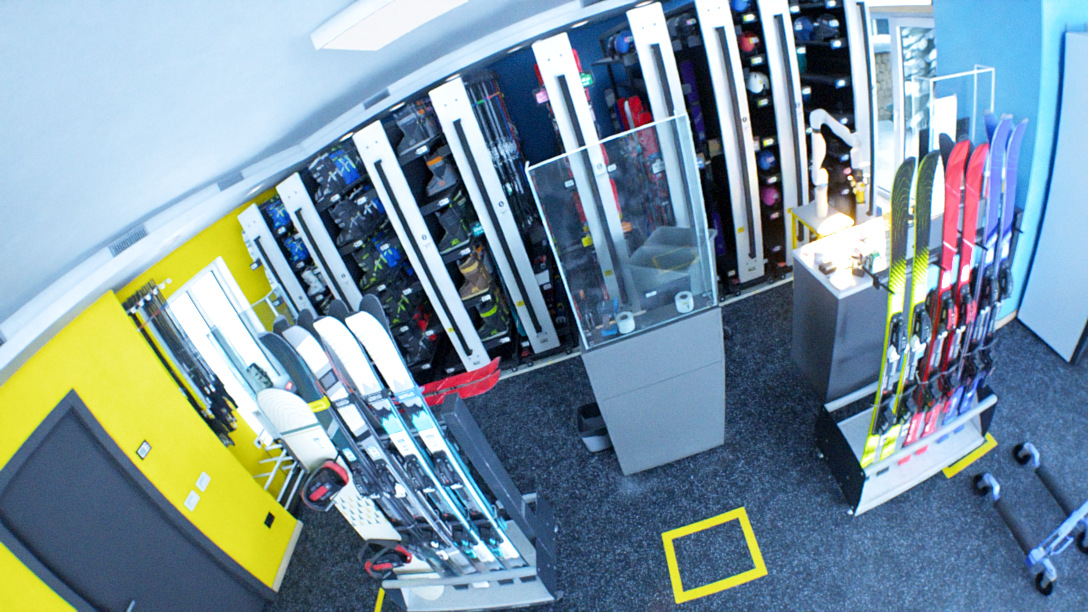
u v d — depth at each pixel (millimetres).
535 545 1885
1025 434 1225
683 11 2730
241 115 1430
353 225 3144
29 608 671
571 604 1868
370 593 2265
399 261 3733
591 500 2361
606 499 2327
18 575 684
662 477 2297
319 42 1107
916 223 1009
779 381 2465
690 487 2166
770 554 1657
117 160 808
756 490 1966
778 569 1580
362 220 3276
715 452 2277
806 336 2246
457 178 3424
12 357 792
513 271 3174
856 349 1921
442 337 4769
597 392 1915
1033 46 917
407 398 1375
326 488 1500
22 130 319
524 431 3056
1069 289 1175
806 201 2919
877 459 1598
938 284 1084
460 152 2758
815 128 2162
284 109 1866
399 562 1731
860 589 1297
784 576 1539
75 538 1138
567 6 3083
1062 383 1205
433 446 1470
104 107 532
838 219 2386
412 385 1355
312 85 1766
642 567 1899
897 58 2185
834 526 1593
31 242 639
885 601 1189
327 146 3842
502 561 2054
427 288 3308
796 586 1472
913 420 1372
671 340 1769
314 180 3181
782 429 2182
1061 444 1024
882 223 1929
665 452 2286
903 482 1449
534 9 2787
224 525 2216
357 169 3434
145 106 696
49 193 566
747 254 3173
